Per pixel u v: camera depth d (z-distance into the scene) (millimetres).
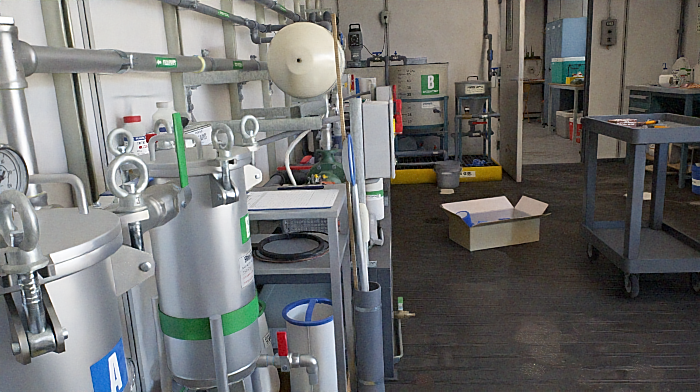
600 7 5836
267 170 3210
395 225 4103
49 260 510
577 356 2160
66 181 674
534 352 2206
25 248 476
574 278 2935
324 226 1992
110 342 628
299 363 1279
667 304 2572
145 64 1334
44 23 1170
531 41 10969
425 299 2764
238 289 1200
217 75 1826
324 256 1549
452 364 2148
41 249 542
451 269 3155
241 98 2511
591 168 3050
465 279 2997
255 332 1270
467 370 2100
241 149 1219
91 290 595
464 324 2476
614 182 5159
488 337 2347
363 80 4262
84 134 1259
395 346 2306
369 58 5759
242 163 1160
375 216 2505
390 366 2056
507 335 2356
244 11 2811
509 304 2658
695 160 4862
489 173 5475
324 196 1564
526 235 3545
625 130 2507
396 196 5039
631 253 2553
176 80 1840
